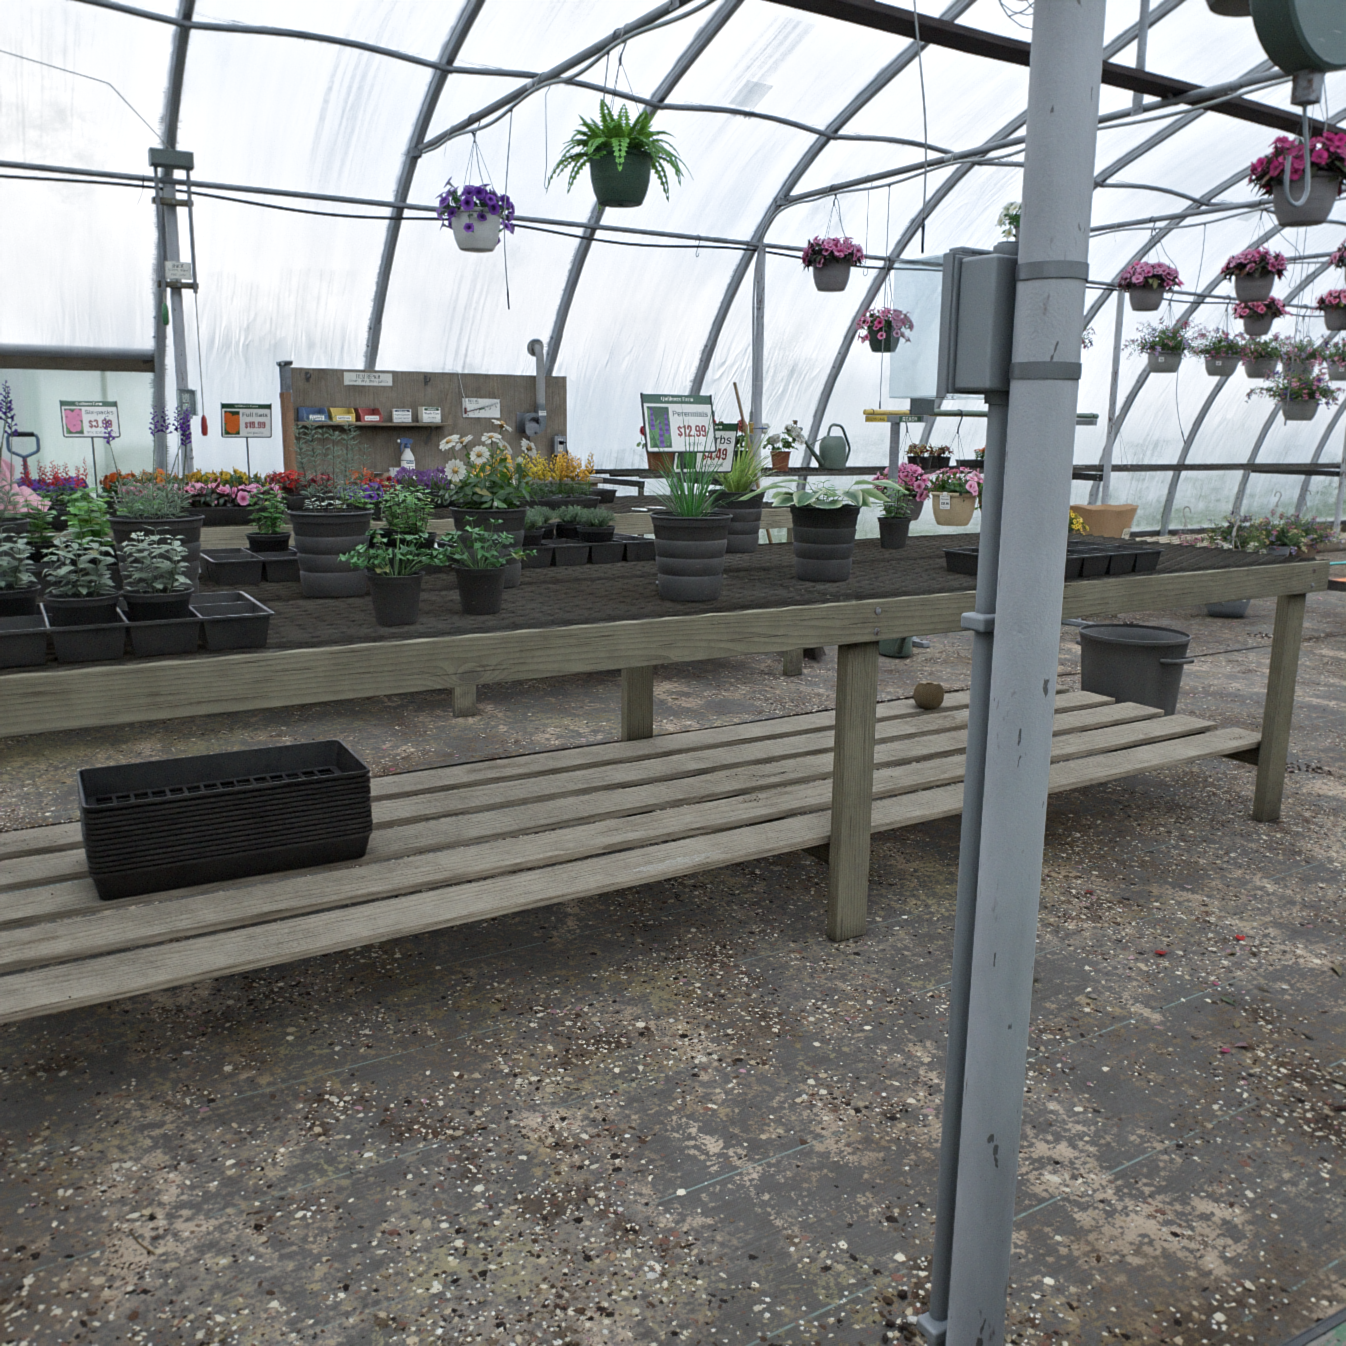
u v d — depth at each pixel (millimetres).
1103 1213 1744
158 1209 1728
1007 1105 1171
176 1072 2095
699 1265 1628
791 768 3166
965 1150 1203
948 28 4262
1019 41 4446
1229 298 10314
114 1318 1514
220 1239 1666
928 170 6307
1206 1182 1818
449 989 2420
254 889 2302
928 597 2566
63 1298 1547
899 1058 2173
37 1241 1655
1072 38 968
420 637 1988
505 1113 1985
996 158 5899
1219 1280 1608
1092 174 1001
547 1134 1927
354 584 2407
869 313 8359
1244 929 2752
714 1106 2013
